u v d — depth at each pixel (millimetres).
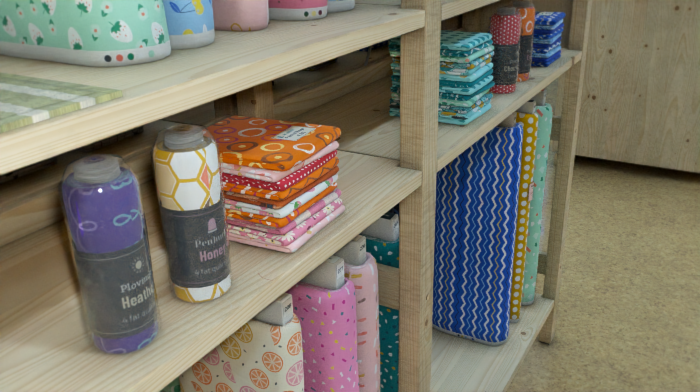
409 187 834
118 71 504
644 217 2638
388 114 1102
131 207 479
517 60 1198
